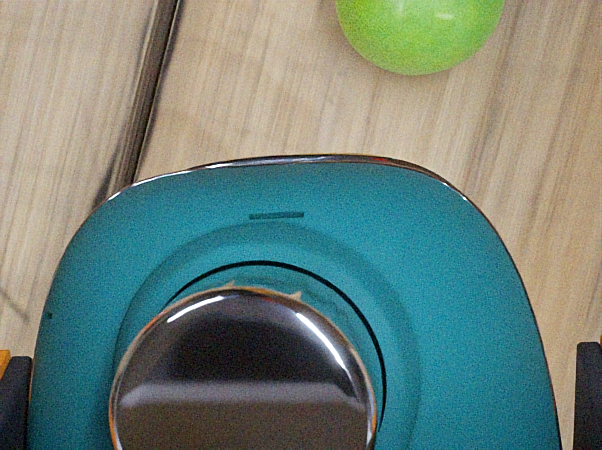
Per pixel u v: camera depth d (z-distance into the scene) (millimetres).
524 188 239
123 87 258
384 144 245
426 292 100
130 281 101
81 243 108
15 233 264
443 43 219
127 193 109
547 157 238
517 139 239
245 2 252
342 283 97
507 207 240
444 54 221
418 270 100
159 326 87
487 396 101
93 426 102
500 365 102
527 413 104
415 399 98
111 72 258
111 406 89
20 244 263
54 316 108
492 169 240
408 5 215
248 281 89
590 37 236
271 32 250
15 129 263
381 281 99
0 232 264
